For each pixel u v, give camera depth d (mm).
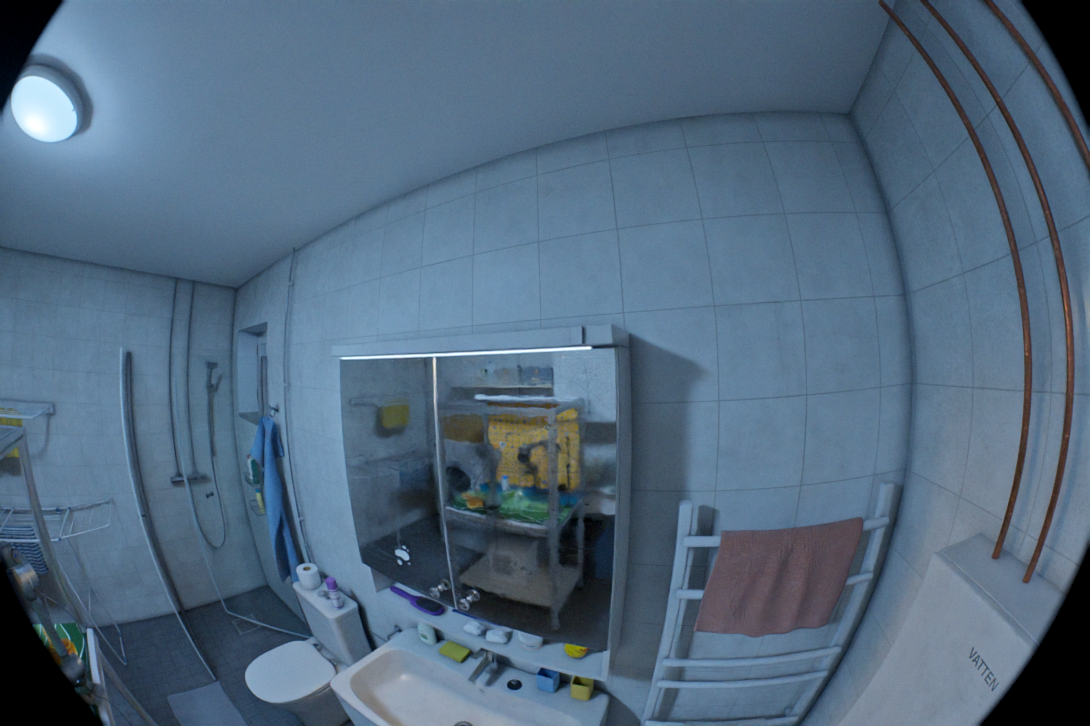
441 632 867
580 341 549
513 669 733
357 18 349
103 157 264
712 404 628
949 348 299
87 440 595
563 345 569
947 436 283
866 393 481
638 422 688
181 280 1406
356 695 510
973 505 165
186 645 574
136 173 424
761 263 602
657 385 679
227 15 206
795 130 561
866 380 484
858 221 500
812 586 395
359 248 1125
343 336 1122
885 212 464
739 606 450
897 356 450
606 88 609
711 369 635
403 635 845
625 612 644
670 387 667
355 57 443
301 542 1276
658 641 596
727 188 637
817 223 547
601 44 480
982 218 169
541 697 605
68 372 517
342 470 1094
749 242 615
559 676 665
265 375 1439
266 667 619
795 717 298
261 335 1914
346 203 1046
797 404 551
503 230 862
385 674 674
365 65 472
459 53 492
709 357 639
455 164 906
